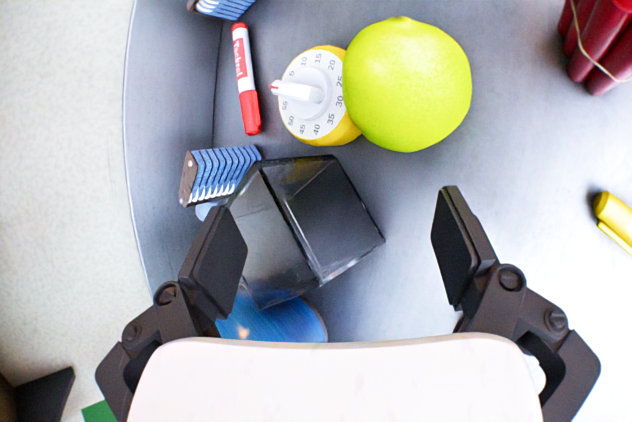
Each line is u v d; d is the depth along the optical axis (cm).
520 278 6.0
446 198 8.7
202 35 24.1
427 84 8.6
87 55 17.9
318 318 25.0
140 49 19.5
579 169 8.8
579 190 9.0
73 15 13.7
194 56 24.7
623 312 7.1
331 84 14.8
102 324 29.9
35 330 19.9
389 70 8.7
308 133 17.0
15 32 8.5
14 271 17.0
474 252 6.8
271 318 20.0
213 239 9.3
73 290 25.2
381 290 19.8
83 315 26.9
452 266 8.3
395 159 16.5
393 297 19.2
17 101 12.9
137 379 6.6
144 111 23.1
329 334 25.4
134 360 6.6
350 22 15.5
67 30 14.2
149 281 30.5
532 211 11.3
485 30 10.0
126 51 18.5
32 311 19.6
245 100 22.7
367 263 20.1
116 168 26.8
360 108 10.8
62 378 22.2
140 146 24.3
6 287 15.9
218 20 24.5
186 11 21.0
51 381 20.6
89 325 28.0
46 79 15.0
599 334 8.4
